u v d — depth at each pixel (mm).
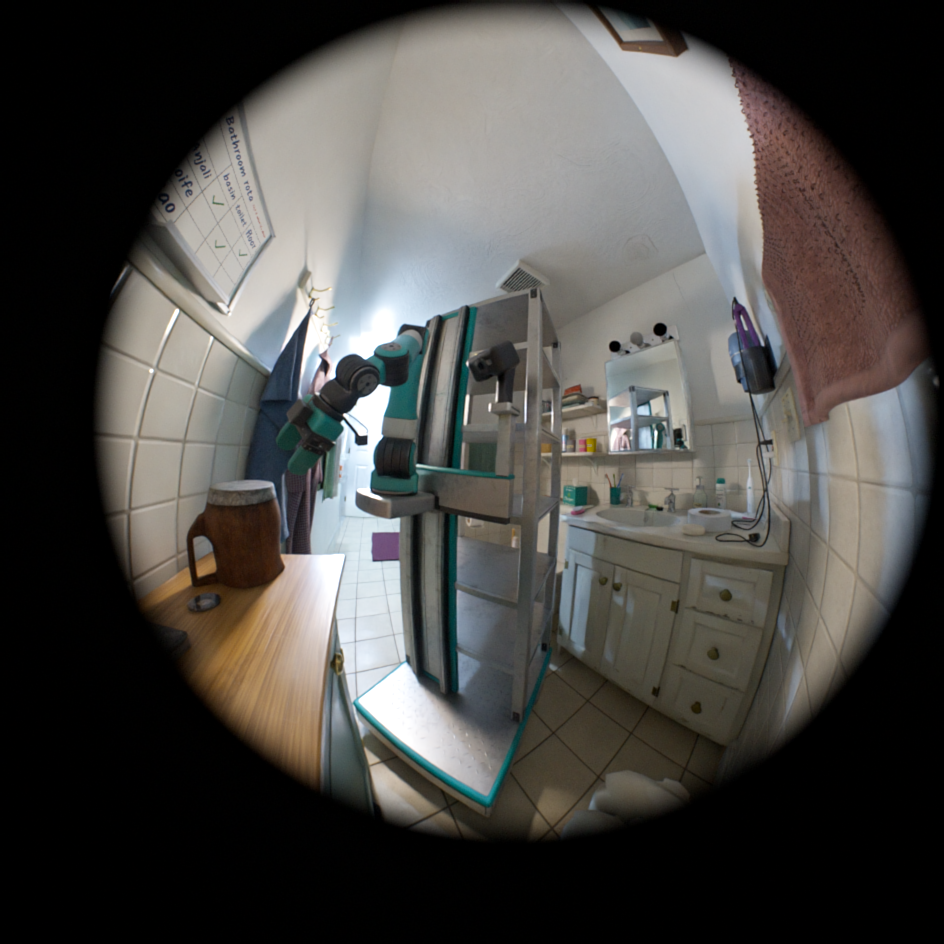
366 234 880
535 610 741
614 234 902
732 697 245
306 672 109
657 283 1125
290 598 202
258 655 99
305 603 206
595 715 447
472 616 682
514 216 862
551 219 867
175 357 143
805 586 177
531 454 562
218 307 203
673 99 155
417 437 693
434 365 769
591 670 672
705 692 304
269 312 376
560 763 286
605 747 320
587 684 597
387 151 501
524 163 604
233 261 198
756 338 394
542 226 912
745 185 157
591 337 1549
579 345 1641
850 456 110
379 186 640
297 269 436
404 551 664
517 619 476
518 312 784
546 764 286
